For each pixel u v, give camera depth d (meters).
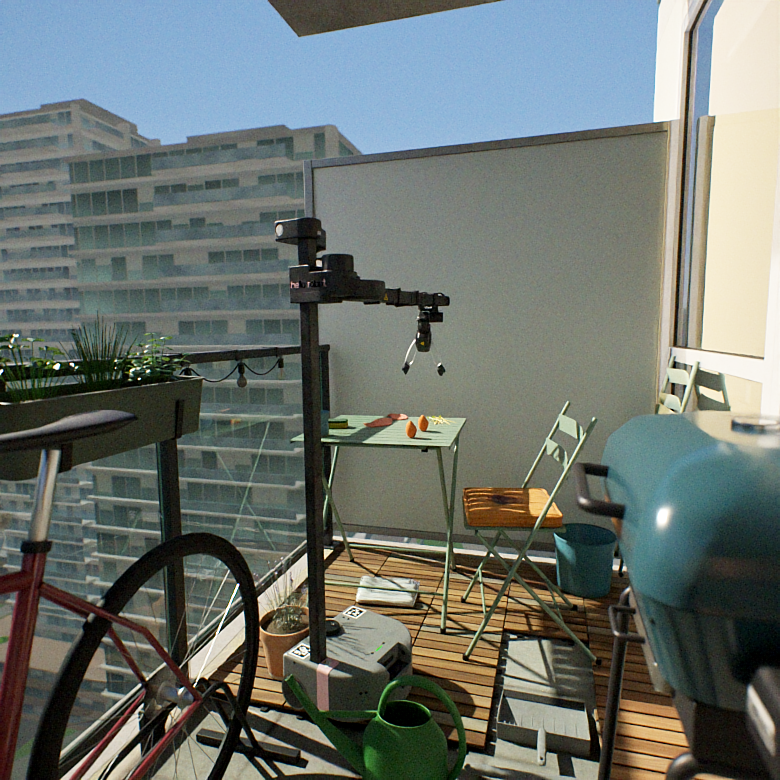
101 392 1.141
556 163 2.427
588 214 2.413
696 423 0.739
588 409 2.502
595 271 2.430
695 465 0.575
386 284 2.707
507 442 2.623
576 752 1.449
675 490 0.561
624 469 0.727
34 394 1.100
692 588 0.517
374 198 2.677
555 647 1.933
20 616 0.833
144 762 1.022
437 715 1.568
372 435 2.077
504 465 2.640
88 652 0.944
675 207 2.300
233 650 1.937
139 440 1.277
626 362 2.435
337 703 1.510
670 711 1.484
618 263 2.400
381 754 1.272
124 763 1.439
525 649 1.922
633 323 2.409
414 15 2.570
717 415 0.805
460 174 2.549
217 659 1.885
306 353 1.463
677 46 2.389
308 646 1.641
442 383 2.682
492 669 1.777
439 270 2.626
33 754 0.866
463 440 2.683
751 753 0.558
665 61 2.643
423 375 2.705
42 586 0.851
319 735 1.526
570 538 2.440
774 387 1.272
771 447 0.589
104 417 0.947
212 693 1.260
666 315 2.353
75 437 0.892
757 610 0.503
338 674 1.506
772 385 1.284
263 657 1.864
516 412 2.596
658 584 0.536
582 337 2.475
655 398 2.410
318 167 2.730
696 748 0.573
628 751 1.352
